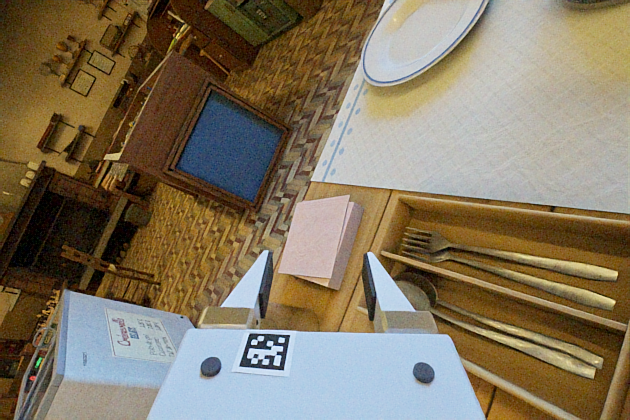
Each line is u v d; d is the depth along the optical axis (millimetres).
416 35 556
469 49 463
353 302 450
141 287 3814
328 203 529
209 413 86
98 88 5101
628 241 257
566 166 315
